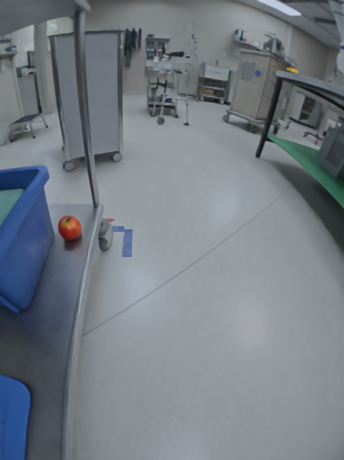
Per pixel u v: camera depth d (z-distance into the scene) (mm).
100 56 819
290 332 564
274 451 280
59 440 203
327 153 1078
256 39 2998
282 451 271
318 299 649
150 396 444
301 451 241
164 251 810
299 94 3765
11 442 164
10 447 155
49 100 2582
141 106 2994
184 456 317
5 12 113
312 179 1481
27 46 3411
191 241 856
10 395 231
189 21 2880
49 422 224
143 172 1264
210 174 1302
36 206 391
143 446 341
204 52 3464
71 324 362
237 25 2799
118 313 618
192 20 2853
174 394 449
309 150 1406
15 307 346
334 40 1684
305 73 3375
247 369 490
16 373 276
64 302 394
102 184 1145
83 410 401
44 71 2213
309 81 762
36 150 1557
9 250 294
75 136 1110
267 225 961
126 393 447
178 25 2978
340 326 550
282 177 1405
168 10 2678
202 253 811
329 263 787
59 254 483
